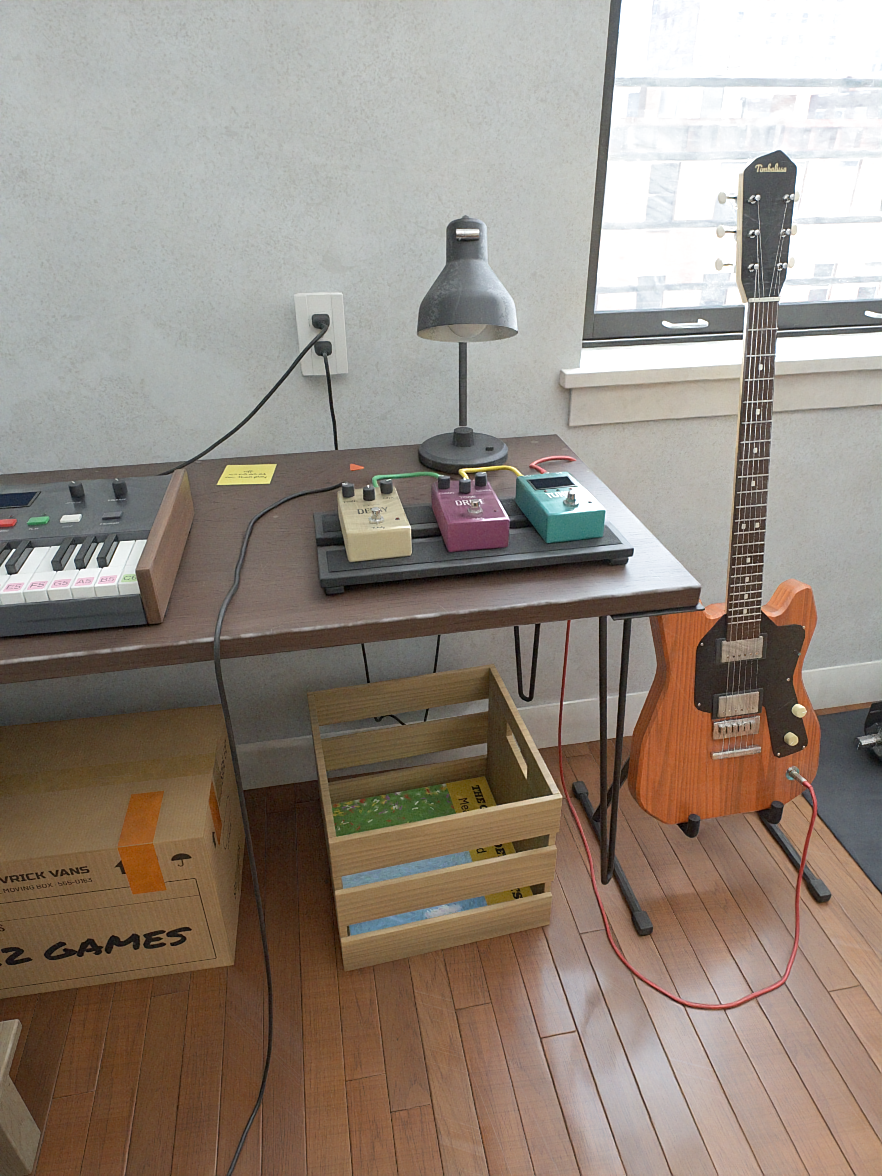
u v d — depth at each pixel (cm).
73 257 104.9
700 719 122.7
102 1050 112.2
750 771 127.4
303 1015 116.5
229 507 103.9
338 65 99.7
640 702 166.0
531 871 121.2
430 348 120.4
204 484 110.9
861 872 138.4
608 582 85.8
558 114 107.4
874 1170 98.6
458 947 126.1
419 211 110.2
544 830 117.0
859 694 178.0
